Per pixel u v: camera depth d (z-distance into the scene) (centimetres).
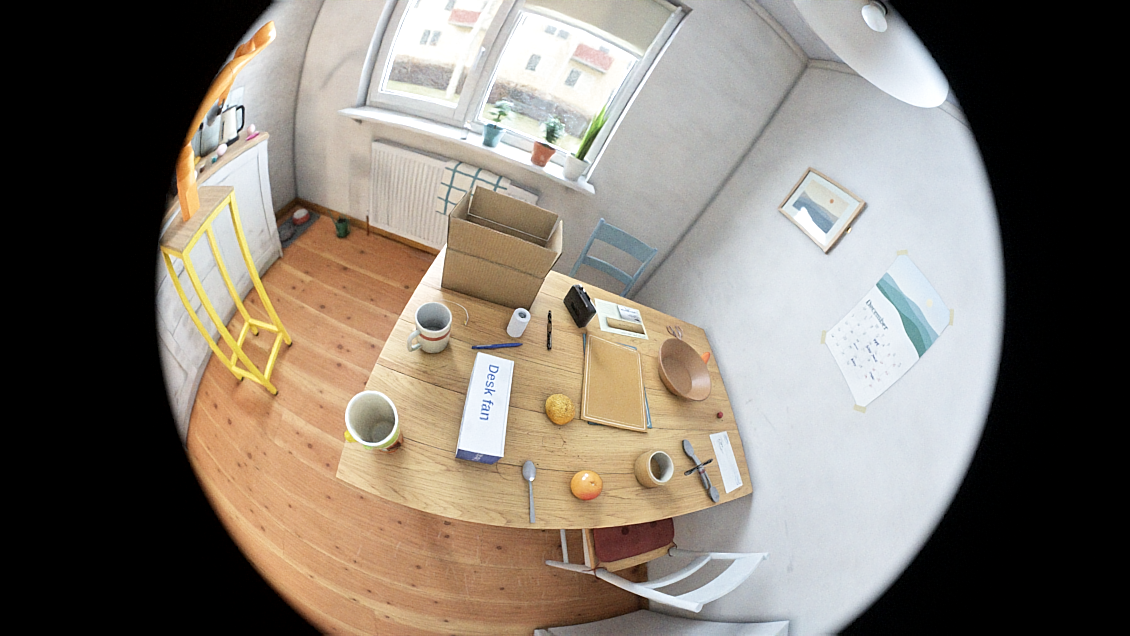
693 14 67.5
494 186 127.7
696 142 119.1
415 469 34.4
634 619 49.5
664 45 89.2
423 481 33.7
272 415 49.0
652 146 122.9
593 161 139.0
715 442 71.5
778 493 53.5
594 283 190.9
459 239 55.4
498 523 34.4
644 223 156.6
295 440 51.9
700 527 72.2
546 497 42.2
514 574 63.9
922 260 27.9
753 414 79.0
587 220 155.4
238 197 38.4
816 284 70.1
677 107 106.5
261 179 52.0
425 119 110.8
